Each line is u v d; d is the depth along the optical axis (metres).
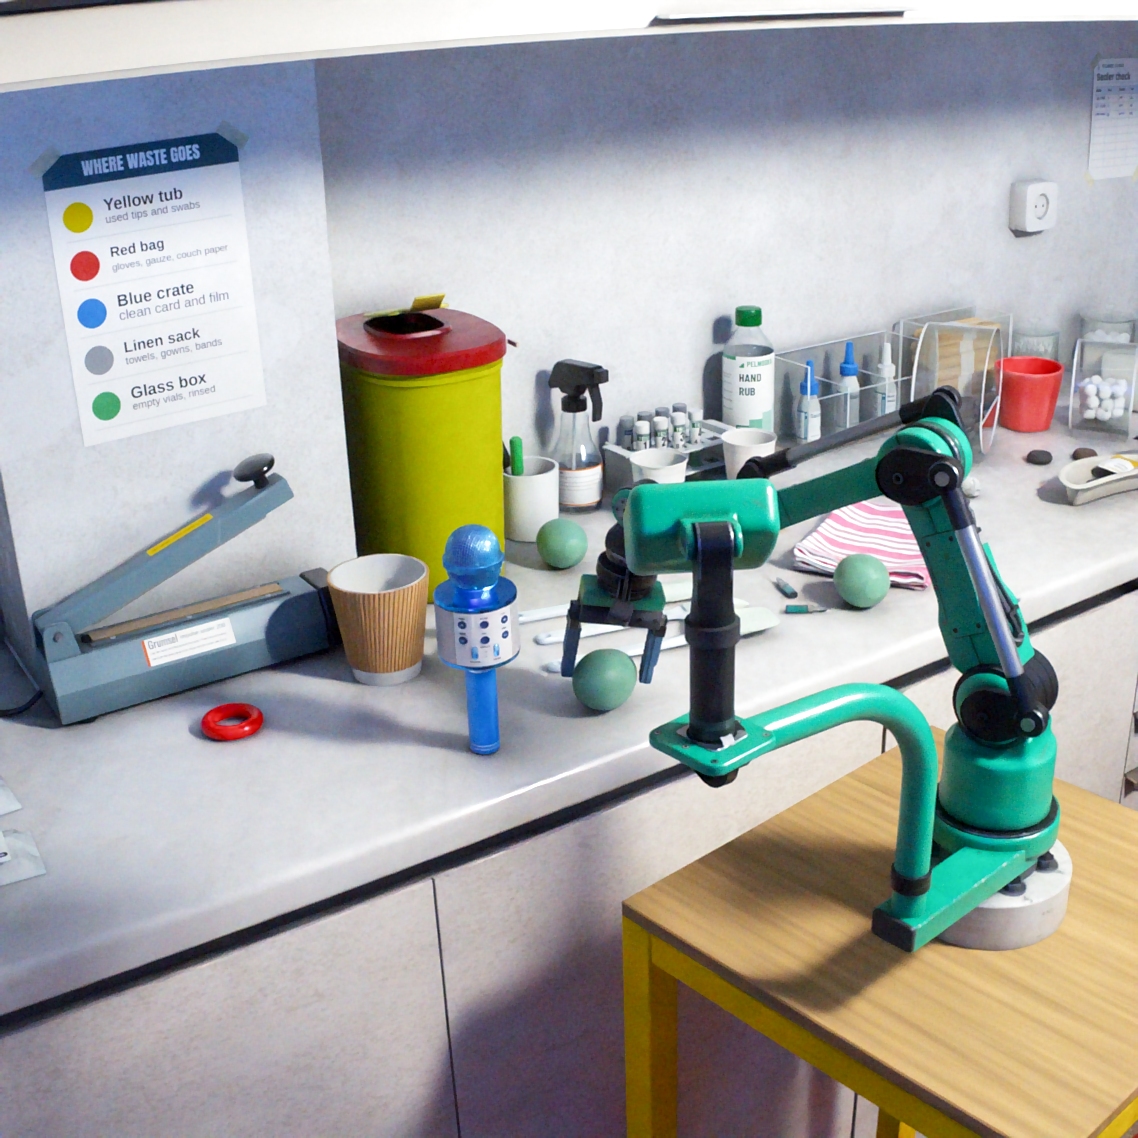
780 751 1.513
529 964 1.403
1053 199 2.331
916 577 1.643
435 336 1.613
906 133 2.150
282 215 1.472
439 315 1.708
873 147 2.121
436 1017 1.355
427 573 1.465
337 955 1.266
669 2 1.196
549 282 1.876
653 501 0.884
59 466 1.419
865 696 0.963
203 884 1.161
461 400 1.575
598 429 1.993
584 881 1.410
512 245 1.828
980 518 1.853
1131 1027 1.064
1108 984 1.114
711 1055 1.610
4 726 1.417
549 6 1.135
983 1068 1.036
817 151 2.063
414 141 1.708
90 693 1.408
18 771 1.334
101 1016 1.147
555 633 1.566
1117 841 1.299
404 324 1.759
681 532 0.876
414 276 1.764
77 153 1.334
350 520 1.628
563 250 1.873
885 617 1.589
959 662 1.145
